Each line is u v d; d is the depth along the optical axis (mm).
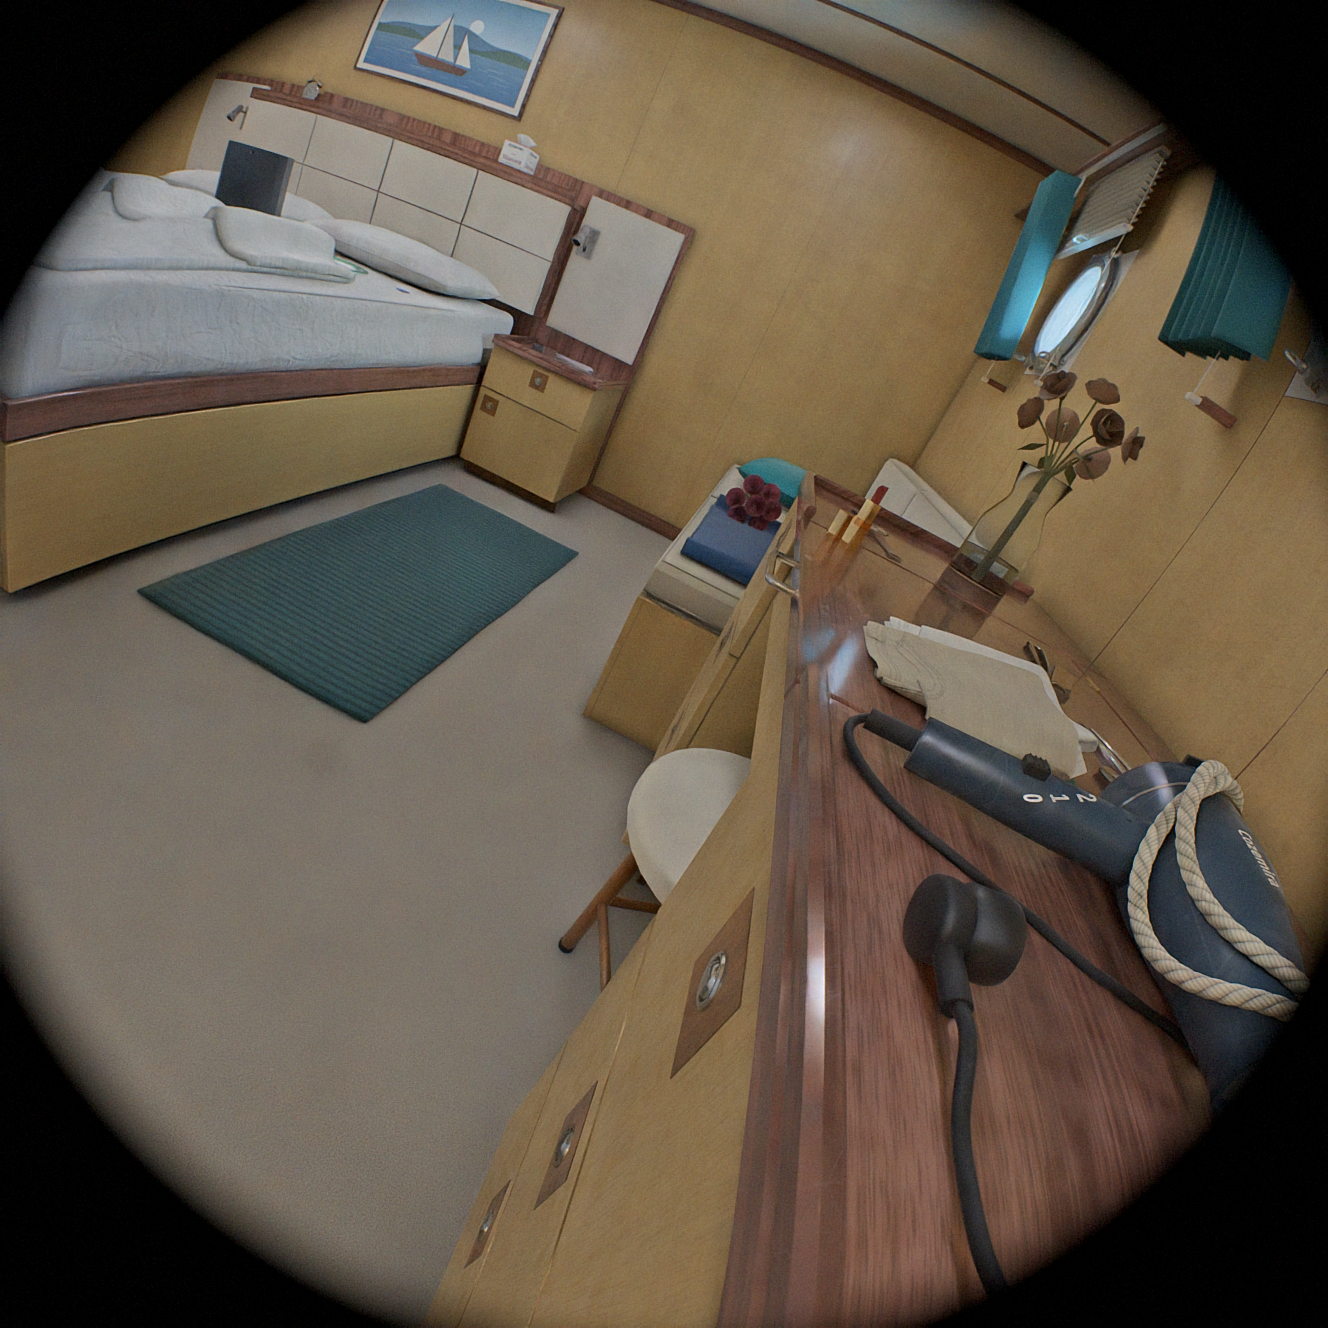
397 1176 666
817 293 2497
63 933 697
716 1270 154
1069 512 1210
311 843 989
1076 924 306
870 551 870
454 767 1262
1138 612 876
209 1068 668
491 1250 420
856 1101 178
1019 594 1142
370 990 841
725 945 303
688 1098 245
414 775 1201
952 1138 170
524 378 2418
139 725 1011
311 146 2483
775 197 2385
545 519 2582
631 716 1555
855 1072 186
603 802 1357
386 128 2395
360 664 1381
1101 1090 214
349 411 1816
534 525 2480
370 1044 781
